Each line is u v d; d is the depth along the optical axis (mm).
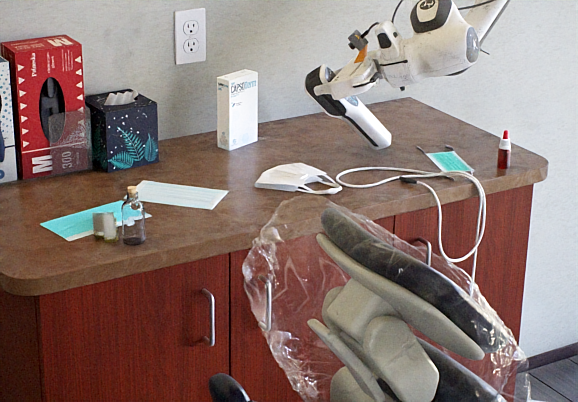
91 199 2381
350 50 2872
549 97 3237
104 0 2526
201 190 2428
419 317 1194
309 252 2365
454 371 1317
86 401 2221
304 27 2788
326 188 2447
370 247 1210
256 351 2379
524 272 2679
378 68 2557
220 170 2531
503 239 2614
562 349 3579
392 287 1175
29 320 2170
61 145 2478
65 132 2473
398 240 2468
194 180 2478
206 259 2251
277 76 2795
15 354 2283
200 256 2211
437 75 2467
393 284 1177
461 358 2668
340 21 2831
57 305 2127
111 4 2536
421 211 2473
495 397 1273
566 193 3386
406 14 2918
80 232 2234
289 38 2778
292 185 2427
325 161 2586
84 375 2201
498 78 3127
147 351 2252
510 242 2627
